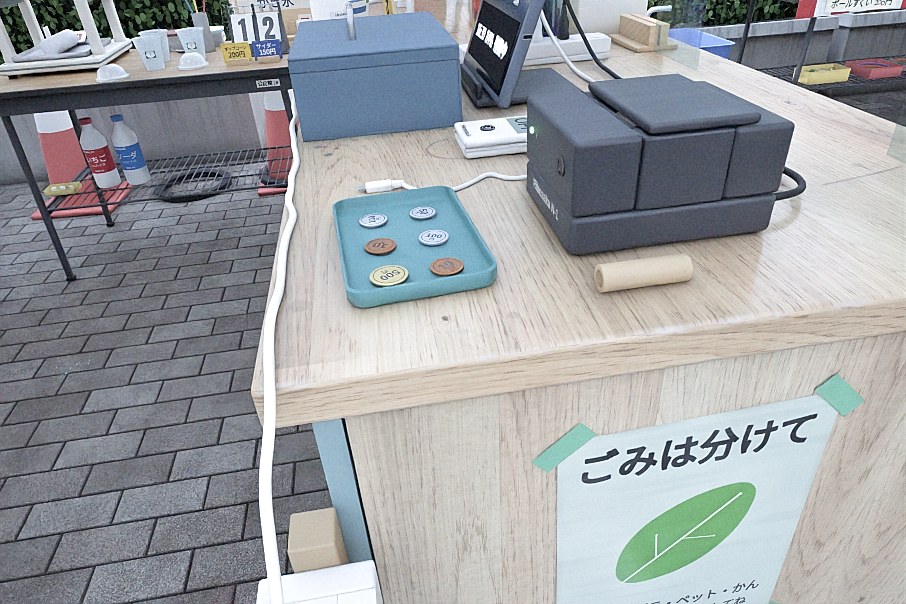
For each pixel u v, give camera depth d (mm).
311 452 1488
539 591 501
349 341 355
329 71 632
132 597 1193
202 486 1417
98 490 1423
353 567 386
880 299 364
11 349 1922
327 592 373
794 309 359
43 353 1894
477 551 457
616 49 978
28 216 2806
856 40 3516
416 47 633
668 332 350
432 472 402
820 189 495
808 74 2913
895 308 369
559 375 353
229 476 1438
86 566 1259
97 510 1375
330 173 583
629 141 378
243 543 1282
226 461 1478
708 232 425
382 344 350
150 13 2916
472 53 833
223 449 1512
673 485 450
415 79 650
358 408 341
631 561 496
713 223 422
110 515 1362
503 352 340
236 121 3191
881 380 427
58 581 1231
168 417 1620
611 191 395
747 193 413
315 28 770
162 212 2771
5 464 1509
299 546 379
